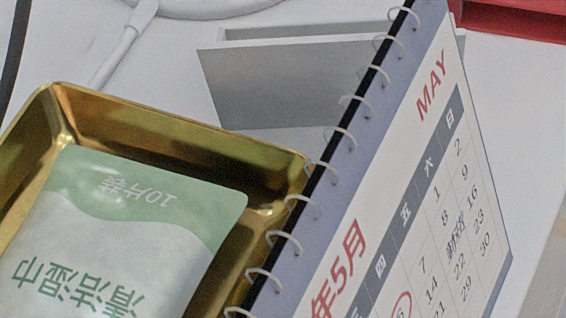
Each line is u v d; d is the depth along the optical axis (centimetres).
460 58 40.2
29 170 49.9
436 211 40.1
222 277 46.5
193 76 55.7
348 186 34.2
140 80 55.8
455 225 41.8
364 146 34.7
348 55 47.0
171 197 47.2
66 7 59.3
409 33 36.4
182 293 44.5
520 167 50.9
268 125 52.5
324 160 33.0
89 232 45.6
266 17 57.6
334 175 33.3
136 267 44.5
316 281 33.1
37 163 50.2
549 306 60.1
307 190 32.4
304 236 32.3
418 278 39.5
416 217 38.6
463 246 42.8
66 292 44.1
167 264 44.7
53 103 50.6
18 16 48.8
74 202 46.8
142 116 49.3
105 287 44.0
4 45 58.1
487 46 55.2
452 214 41.4
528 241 48.6
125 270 44.4
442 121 39.5
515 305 46.8
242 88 49.4
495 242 45.8
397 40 35.3
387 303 37.6
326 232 33.4
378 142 35.5
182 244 45.3
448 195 40.8
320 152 51.8
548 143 51.5
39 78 56.5
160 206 46.6
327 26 53.0
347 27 53.1
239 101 50.4
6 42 58.2
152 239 45.3
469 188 42.5
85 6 59.2
